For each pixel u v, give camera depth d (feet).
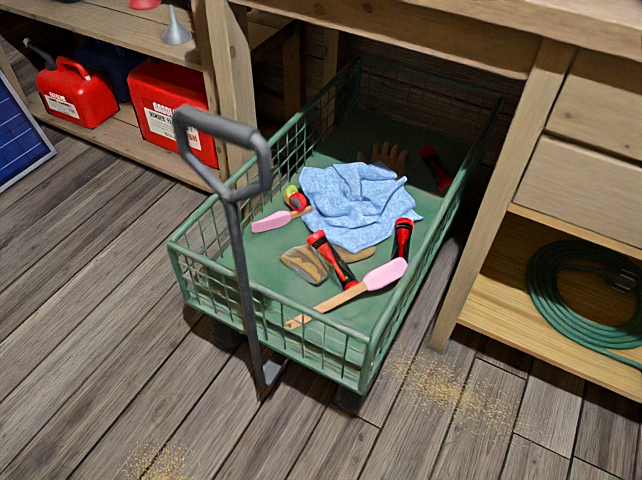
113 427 3.612
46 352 4.014
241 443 3.564
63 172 5.548
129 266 4.651
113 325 4.209
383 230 3.705
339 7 2.464
